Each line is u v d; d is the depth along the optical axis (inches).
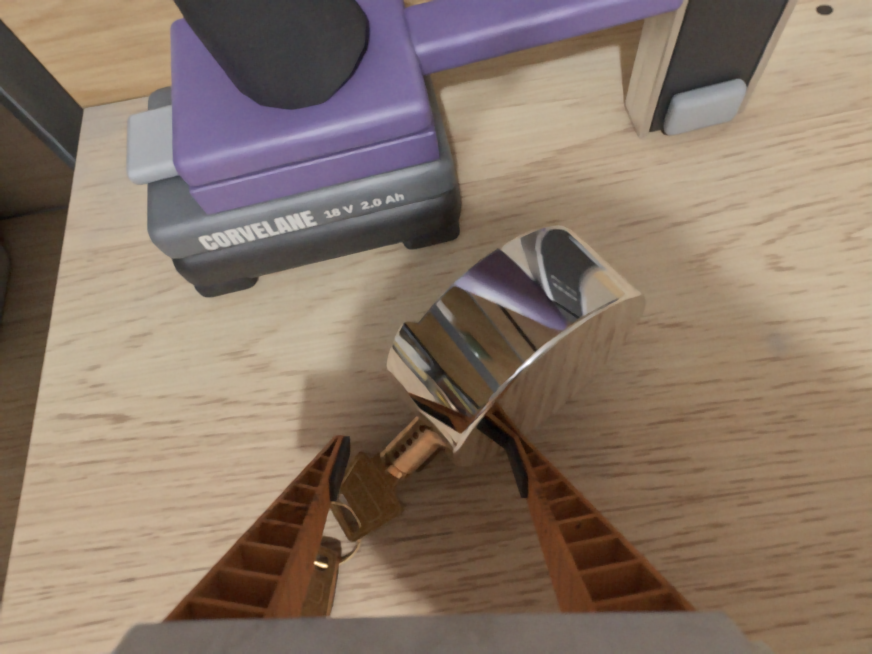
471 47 7.35
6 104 12.13
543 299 5.61
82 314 9.74
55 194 14.87
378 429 8.29
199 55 7.69
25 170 14.03
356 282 9.30
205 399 8.83
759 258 8.57
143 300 9.69
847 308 8.11
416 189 8.02
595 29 7.48
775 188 8.99
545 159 9.77
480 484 7.80
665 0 7.30
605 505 7.49
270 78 6.73
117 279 9.93
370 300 9.14
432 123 7.36
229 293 9.44
